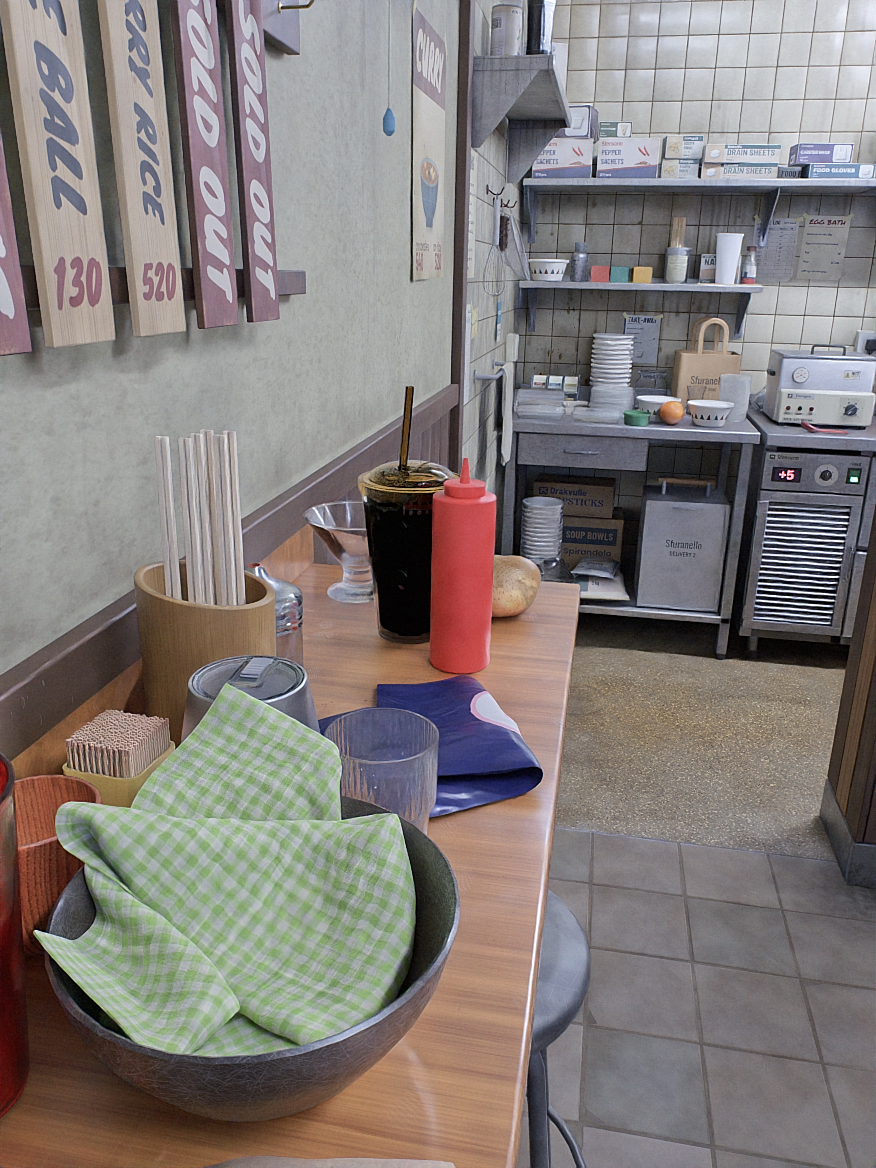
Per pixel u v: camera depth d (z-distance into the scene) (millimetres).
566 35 3128
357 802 470
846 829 2013
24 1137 371
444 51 1710
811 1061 1542
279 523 971
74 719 611
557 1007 874
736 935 1831
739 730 2662
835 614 3021
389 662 831
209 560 630
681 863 2056
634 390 3160
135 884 410
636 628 3419
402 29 1398
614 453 2987
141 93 612
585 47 3128
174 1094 328
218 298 748
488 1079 403
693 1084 1490
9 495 552
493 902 516
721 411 2919
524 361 3493
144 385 703
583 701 2824
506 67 1919
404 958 413
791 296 3247
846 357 2949
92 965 376
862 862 1964
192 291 734
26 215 548
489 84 1937
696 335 3346
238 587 650
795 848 2115
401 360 1565
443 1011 439
